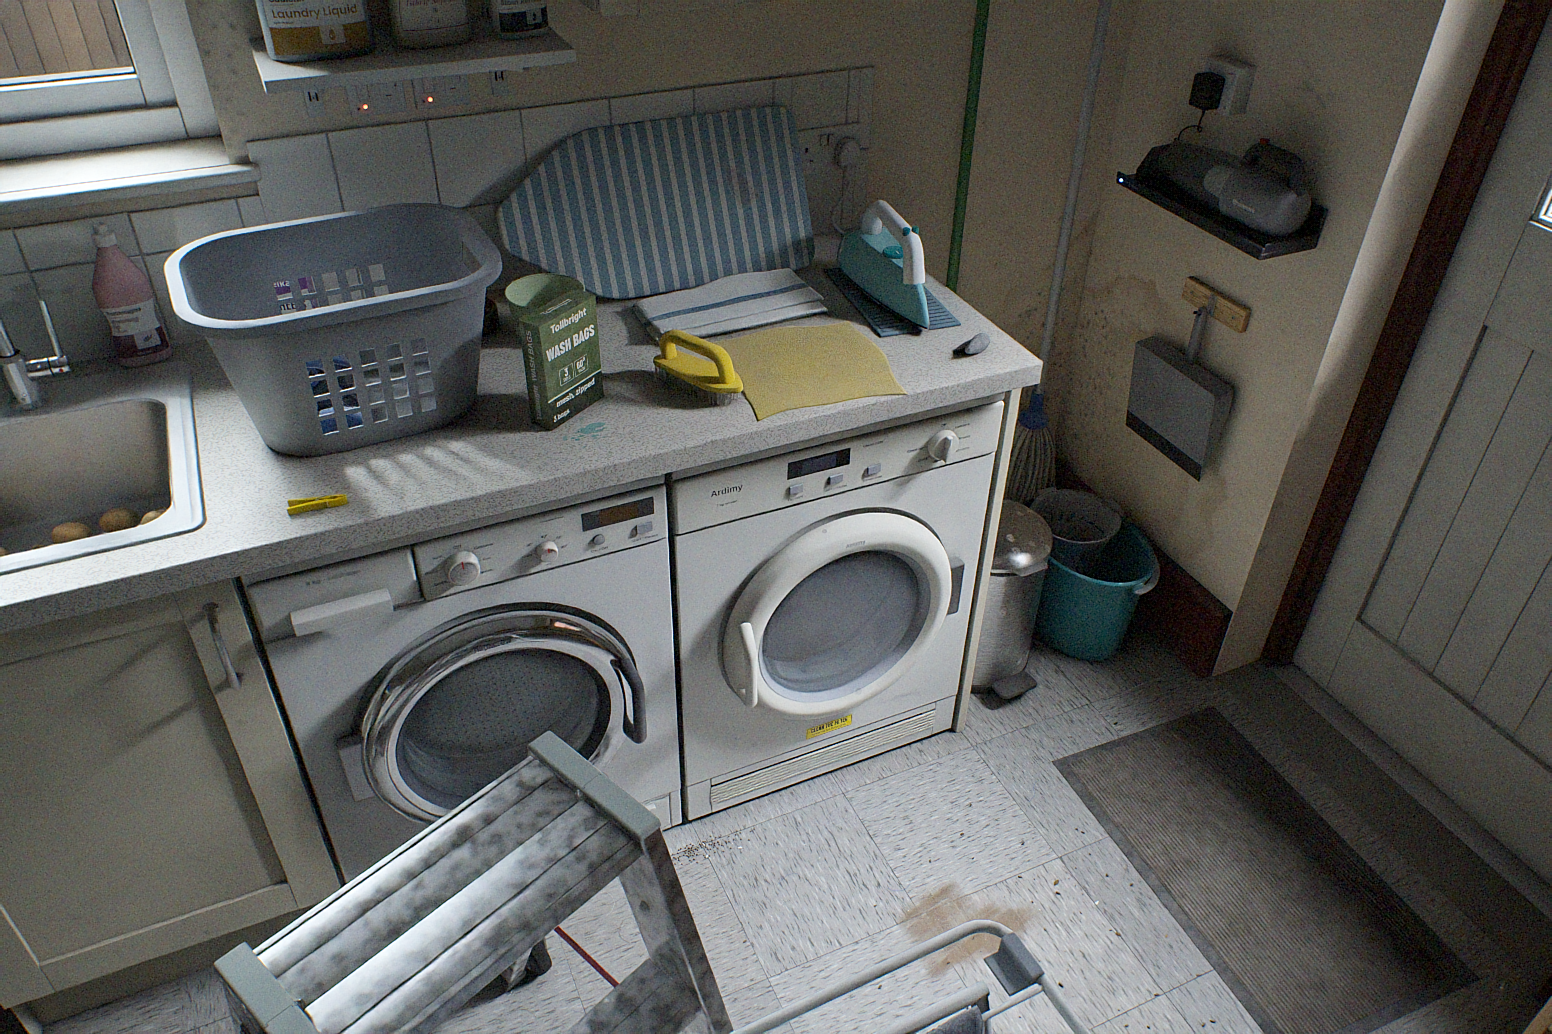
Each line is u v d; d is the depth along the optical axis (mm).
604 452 1637
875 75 2142
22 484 1717
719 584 1898
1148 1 2273
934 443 1904
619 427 1690
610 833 1301
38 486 1729
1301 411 2172
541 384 1635
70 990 1873
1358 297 2041
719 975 1983
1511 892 2147
